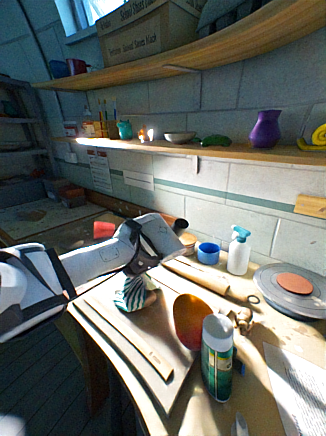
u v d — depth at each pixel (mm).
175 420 500
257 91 686
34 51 1398
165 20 613
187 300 576
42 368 1263
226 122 781
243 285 804
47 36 1263
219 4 569
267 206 797
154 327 642
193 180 971
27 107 1784
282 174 725
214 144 679
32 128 1888
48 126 1685
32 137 1880
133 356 573
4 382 1256
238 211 882
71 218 1389
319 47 594
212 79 760
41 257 362
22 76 1621
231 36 511
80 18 1152
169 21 609
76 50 1157
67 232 1218
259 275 748
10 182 1655
